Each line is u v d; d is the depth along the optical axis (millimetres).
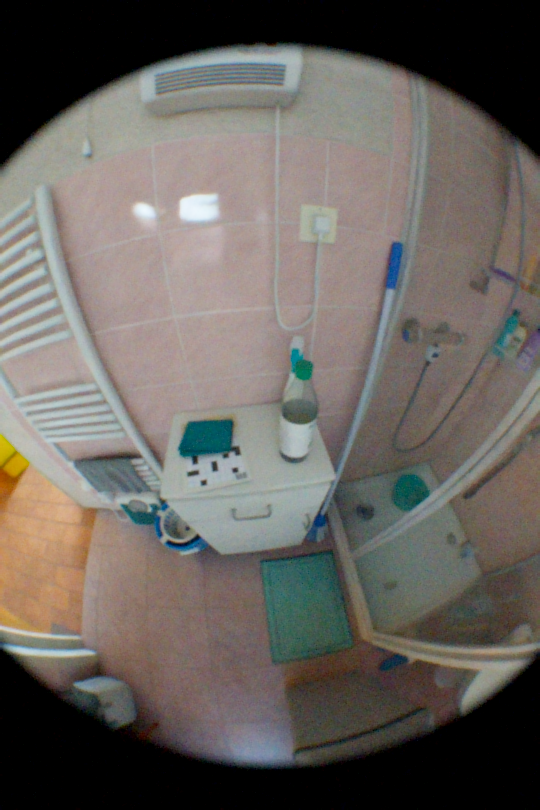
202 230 361
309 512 669
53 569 773
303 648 676
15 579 597
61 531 973
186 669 562
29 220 176
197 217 340
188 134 212
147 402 639
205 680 531
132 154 208
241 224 366
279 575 962
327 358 638
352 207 357
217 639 706
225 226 364
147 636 657
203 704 421
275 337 567
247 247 403
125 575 881
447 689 323
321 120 215
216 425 619
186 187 291
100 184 230
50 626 493
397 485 1144
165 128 189
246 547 921
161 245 364
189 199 310
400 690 422
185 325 502
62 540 933
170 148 223
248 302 492
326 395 741
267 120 213
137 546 1019
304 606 839
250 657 647
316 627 755
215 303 479
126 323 462
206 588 900
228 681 540
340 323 564
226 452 573
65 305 336
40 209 179
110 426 583
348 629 733
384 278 483
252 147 252
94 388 481
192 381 620
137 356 529
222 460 554
